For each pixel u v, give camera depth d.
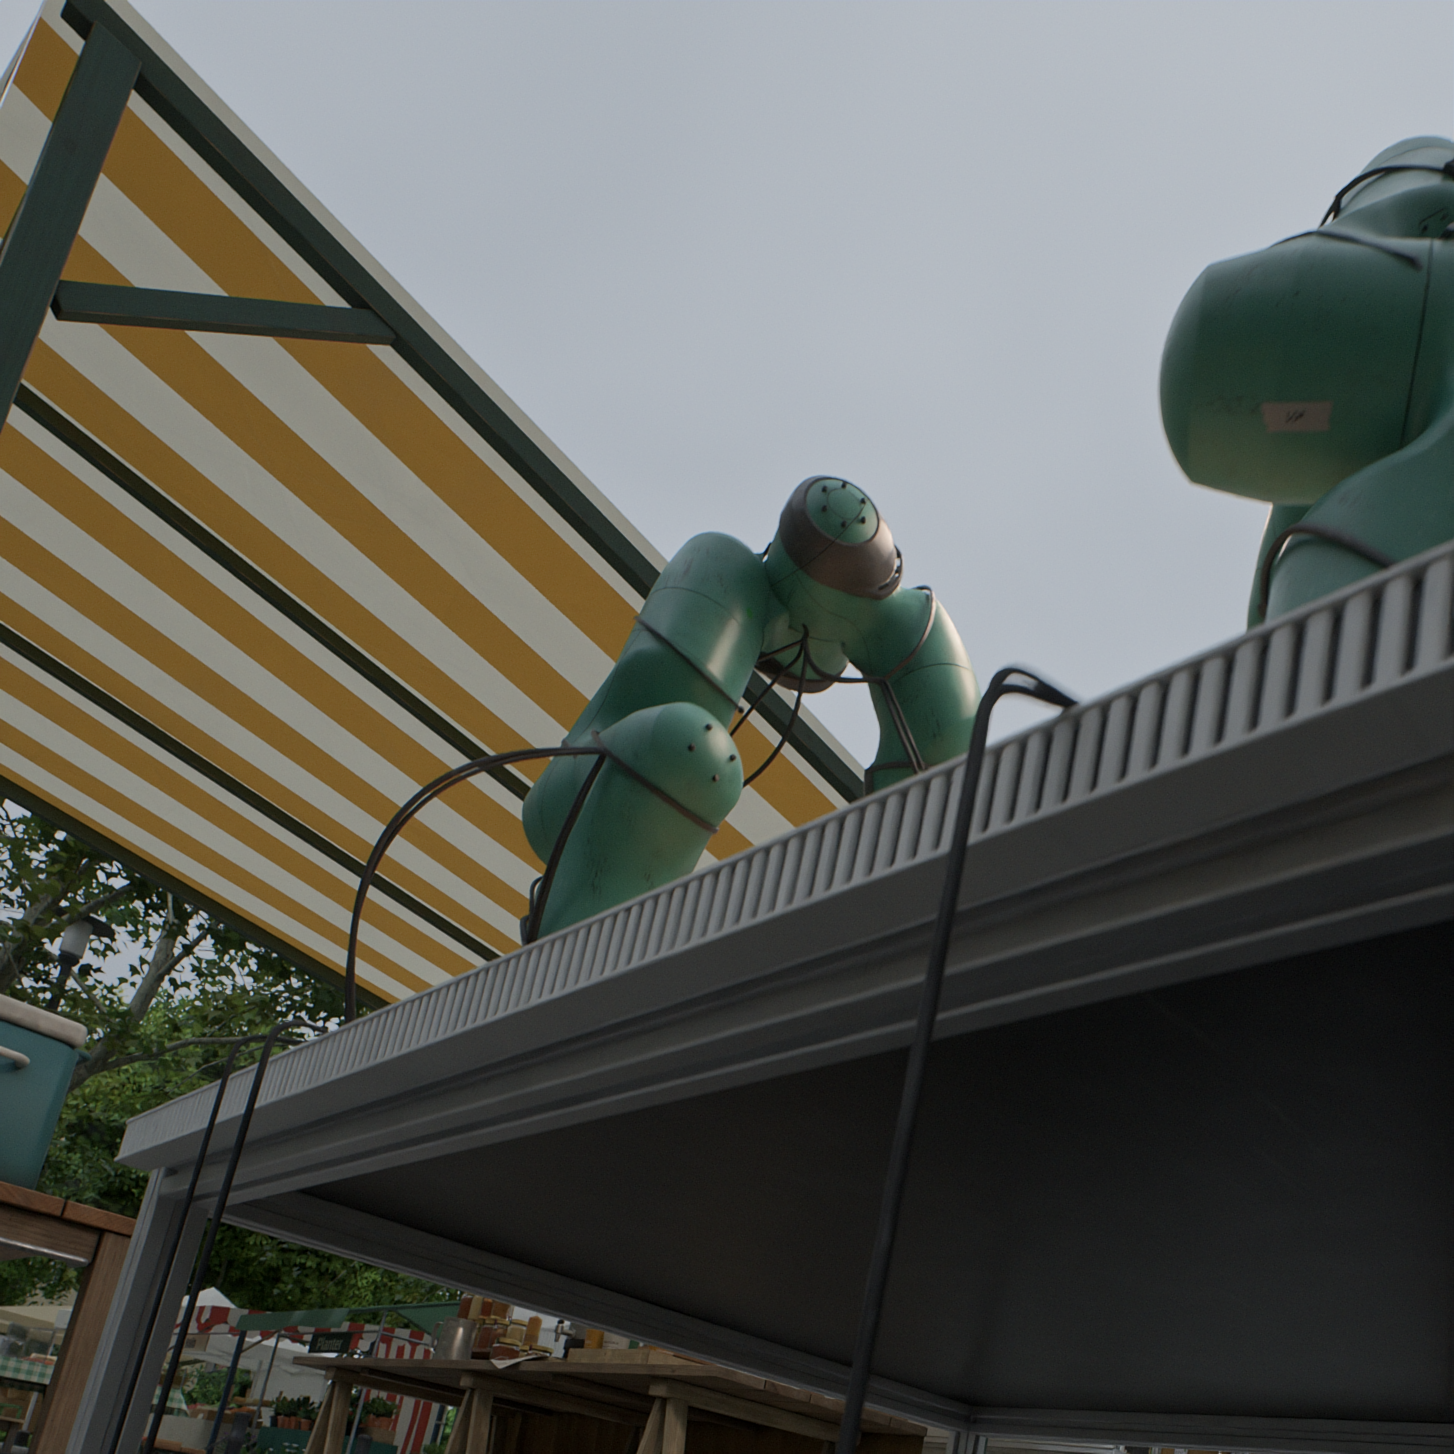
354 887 3.975
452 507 2.463
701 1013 0.633
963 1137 0.838
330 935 4.320
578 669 2.802
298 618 2.822
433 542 2.556
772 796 3.084
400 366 2.211
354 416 2.320
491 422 2.236
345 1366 4.140
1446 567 0.350
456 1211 1.296
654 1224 1.216
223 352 2.260
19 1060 1.975
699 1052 0.640
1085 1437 1.959
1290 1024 0.609
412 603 2.739
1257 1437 1.761
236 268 2.106
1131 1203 0.919
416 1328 47.652
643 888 1.058
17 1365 5.595
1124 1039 0.654
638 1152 0.989
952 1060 0.715
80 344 2.315
